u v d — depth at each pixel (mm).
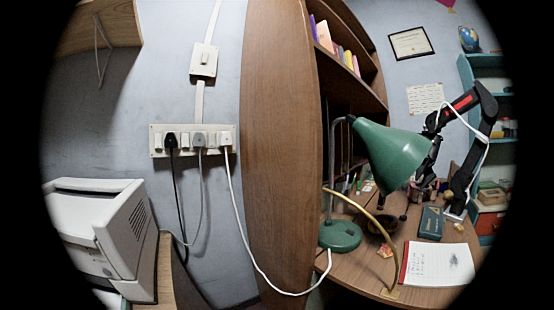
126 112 240
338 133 532
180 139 327
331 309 337
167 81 318
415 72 596
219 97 427
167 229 274
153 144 277
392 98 777
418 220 242
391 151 178
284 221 266
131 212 137
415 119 646
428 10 314
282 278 272
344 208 421
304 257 213
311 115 209
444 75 410
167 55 307
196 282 296
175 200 325
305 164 220
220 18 407
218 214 407
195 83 375
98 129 173
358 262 191
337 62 268
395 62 709
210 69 382
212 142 381
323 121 510
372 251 210
